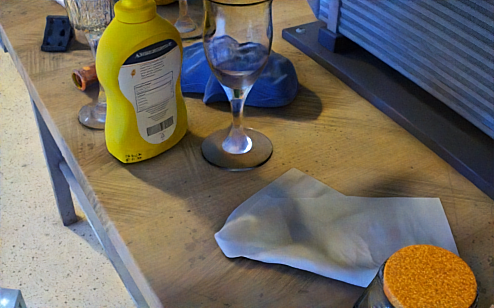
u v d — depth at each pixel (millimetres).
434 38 649
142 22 554
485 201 611
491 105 606
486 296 516
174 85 624
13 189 1912
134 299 1290
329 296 516
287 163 651
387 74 769
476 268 541
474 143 661
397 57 712
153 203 601
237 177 632
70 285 1621
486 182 611
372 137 689
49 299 1582
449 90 655
